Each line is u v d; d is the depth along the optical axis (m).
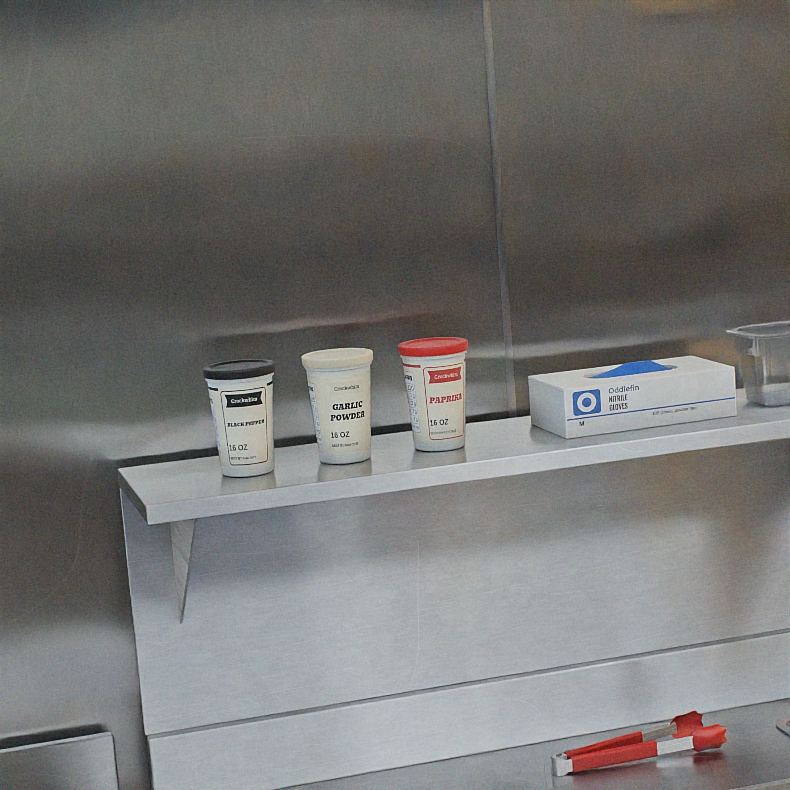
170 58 2.376
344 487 2.241
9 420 2.386
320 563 2.495
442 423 2.344
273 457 2.312
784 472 2.669
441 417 2.342
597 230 2.571
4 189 2.343
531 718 2.597
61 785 2.434
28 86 2.332
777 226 2.646
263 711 2.503
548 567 2.588
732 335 2.651
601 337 2.596
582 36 2.525
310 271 2.467
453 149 2.497
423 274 2.511
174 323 2.427
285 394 2.482
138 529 2.420
